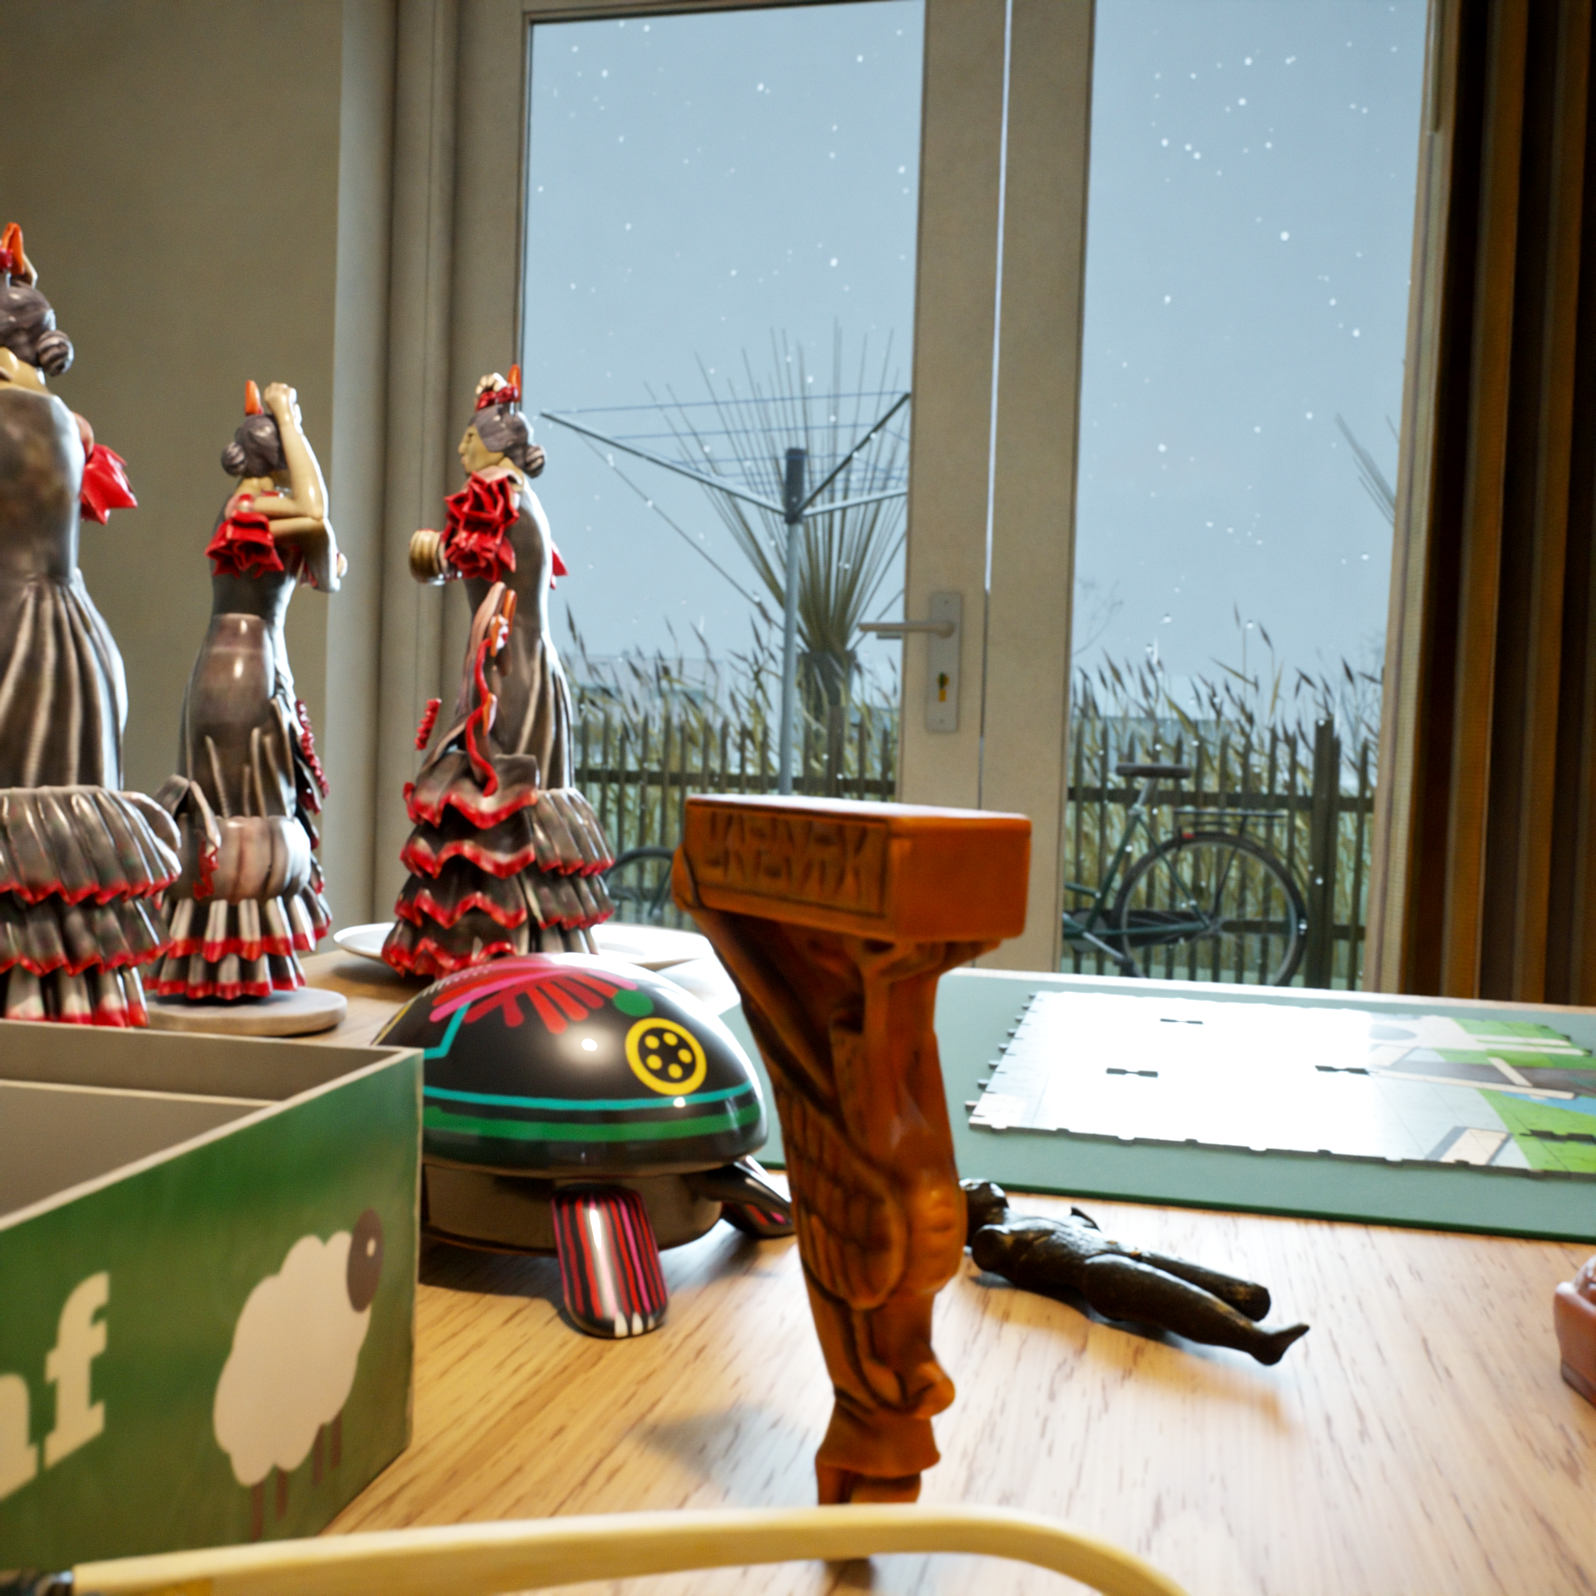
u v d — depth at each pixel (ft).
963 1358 1.088
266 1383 0.757
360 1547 0.552
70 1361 0.609
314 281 7.685
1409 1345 1.141
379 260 8.061
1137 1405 1.018
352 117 7.744
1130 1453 0.947
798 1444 0.944
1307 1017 2.539
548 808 2.038
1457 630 6.144
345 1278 0.834
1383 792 6.275
